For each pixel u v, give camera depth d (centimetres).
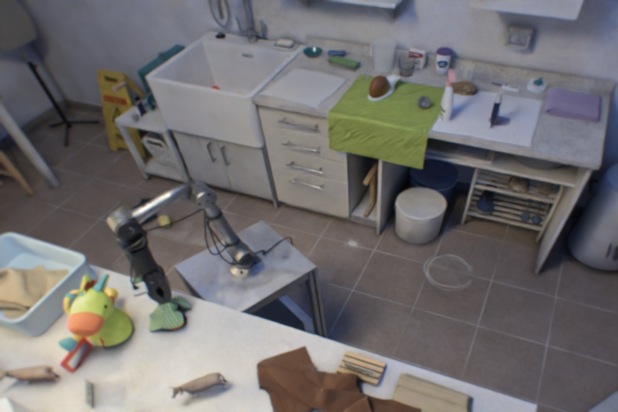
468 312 245.1
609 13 200.4
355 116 215.0
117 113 322.7
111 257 275.5
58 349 148.5
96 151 344.9
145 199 302.8
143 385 139.8
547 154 194.3
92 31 313.6
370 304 249.6
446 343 233.2
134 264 139.6
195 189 139.0
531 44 221.6
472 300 250.0
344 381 134.4
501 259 268.5
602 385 217.0
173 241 283.0
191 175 301.4
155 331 152.2
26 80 348.8
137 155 305.4
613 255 245.8
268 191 286.0
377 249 275.5
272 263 180.4
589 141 199.7
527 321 240.7
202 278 176.1
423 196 269.6
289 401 134.9
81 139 355.4
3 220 298.2
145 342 149.6
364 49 252.0
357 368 136.7
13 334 152.6
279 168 266.4
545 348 230.2
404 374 140.5
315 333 222.0
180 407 135.1
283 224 290.7
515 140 201.0
